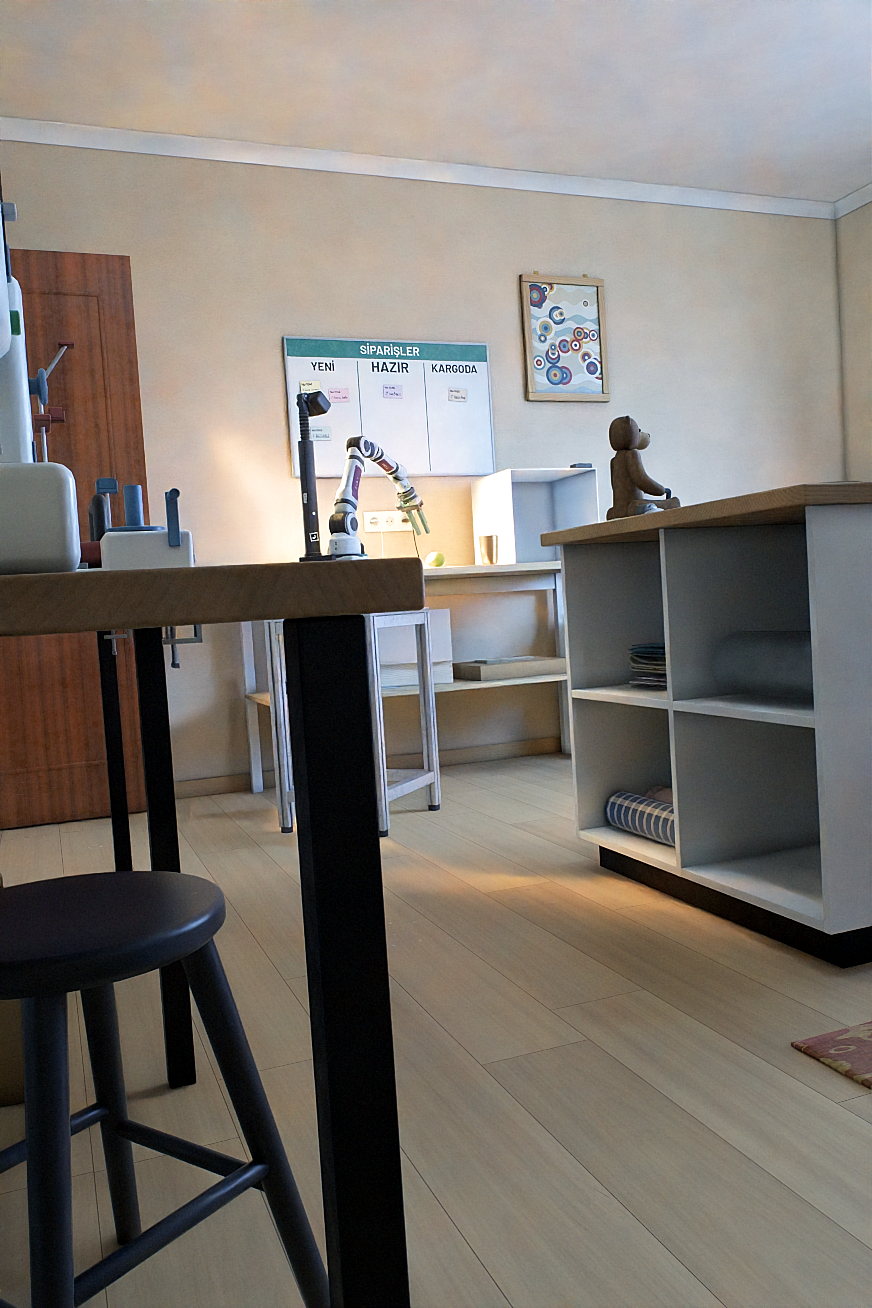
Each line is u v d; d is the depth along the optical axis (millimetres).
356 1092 588
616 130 4220
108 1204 1272
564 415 4722
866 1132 1328
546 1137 1365
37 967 821
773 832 2357
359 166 4329
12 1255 1180
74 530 634
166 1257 1159
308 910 597
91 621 511
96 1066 1113
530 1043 1656
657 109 4058
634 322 4844
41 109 3757
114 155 3989
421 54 3544
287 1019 1816
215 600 533
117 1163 1151
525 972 1972
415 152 4308
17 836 3578
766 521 2199
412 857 2929
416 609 575
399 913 2402
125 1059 1692
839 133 4380
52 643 3731
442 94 3832
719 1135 1343
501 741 4645
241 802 3962
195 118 3897
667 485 4931
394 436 4415
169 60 3482
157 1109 1511
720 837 2304
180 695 4127
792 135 4371
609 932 2174
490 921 2300
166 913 936
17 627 499
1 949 860
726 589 2294
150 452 4064
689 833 2274
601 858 2698
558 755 4641
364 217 4357
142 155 4027
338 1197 586
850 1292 1032
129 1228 1179
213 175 4127
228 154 4133
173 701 4118
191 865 2998
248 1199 1264
